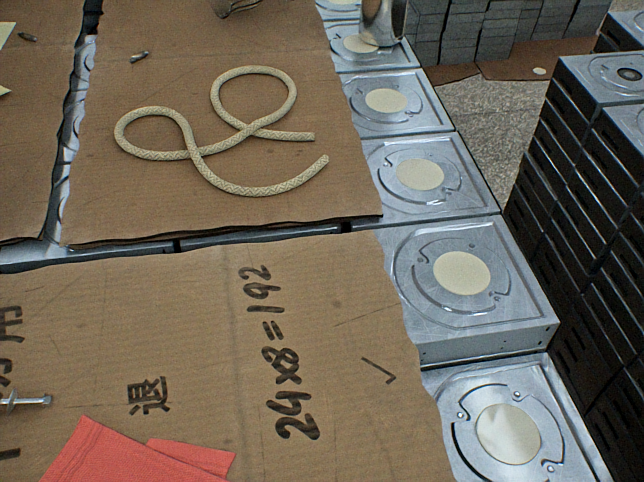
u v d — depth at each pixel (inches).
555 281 44.23
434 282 22.15
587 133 38.53
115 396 18.34
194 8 35.54
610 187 36.42
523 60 107.01
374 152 27.49
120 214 23.40
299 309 20.85
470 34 101.29
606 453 40.04
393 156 27.19
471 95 99.17
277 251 22.71
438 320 21.08
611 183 36.28
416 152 27.44
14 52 31.42
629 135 34.42
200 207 23.85
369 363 19.44
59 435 17.43
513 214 49.48
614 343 37.84
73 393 18.37
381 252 22.78
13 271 22.52
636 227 34.38
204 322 20.31
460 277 22.31
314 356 19.56
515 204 49.03
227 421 17.88
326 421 18.00
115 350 19.46
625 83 38.24
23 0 35.42
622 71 39.36
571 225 41.15
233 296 21.12
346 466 17.07
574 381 43.18
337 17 36.25
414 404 18.49
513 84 101.89
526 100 98.65
